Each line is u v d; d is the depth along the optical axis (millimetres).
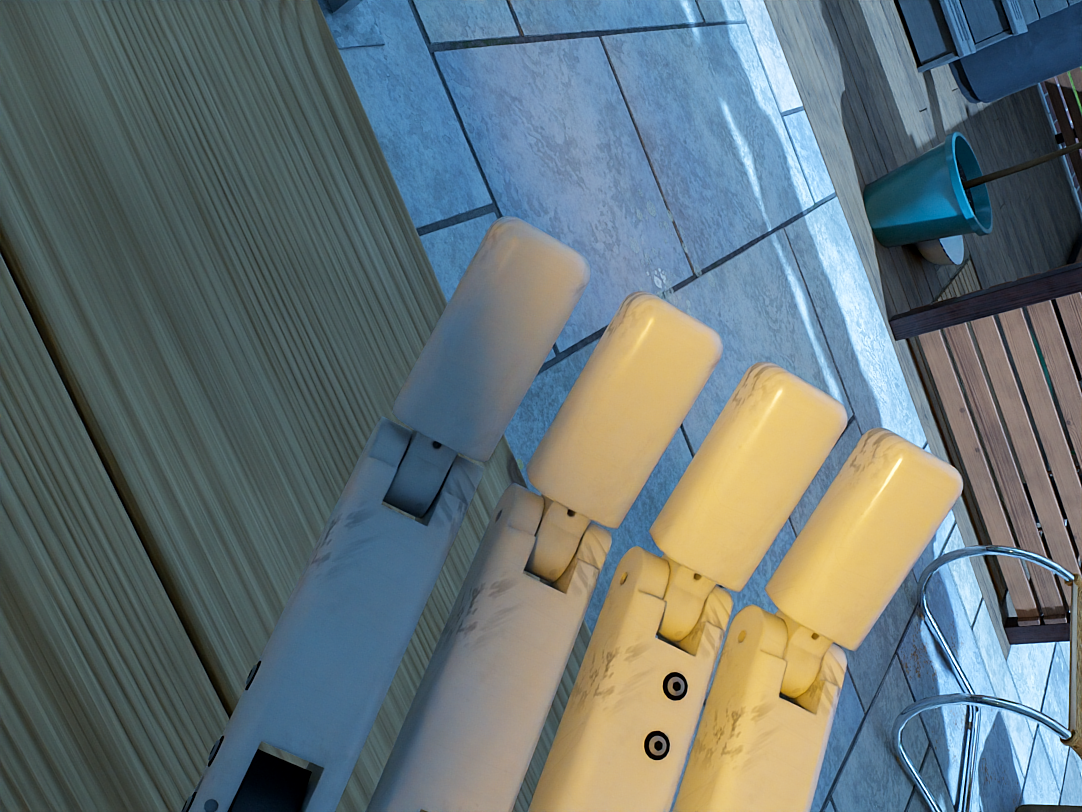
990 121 4892
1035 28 4172
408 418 116
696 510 123
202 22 280
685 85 2233
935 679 2563
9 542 207
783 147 2610
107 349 235
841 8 3339
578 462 119
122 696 218
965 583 2925
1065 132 6432
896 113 3557
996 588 3171
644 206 1953
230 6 289
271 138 290
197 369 253
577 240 1739
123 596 224
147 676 223
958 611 2822
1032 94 6182
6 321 218
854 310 2730
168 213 257
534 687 115
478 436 117
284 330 277
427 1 1569
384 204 320
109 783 211
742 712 124
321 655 107
